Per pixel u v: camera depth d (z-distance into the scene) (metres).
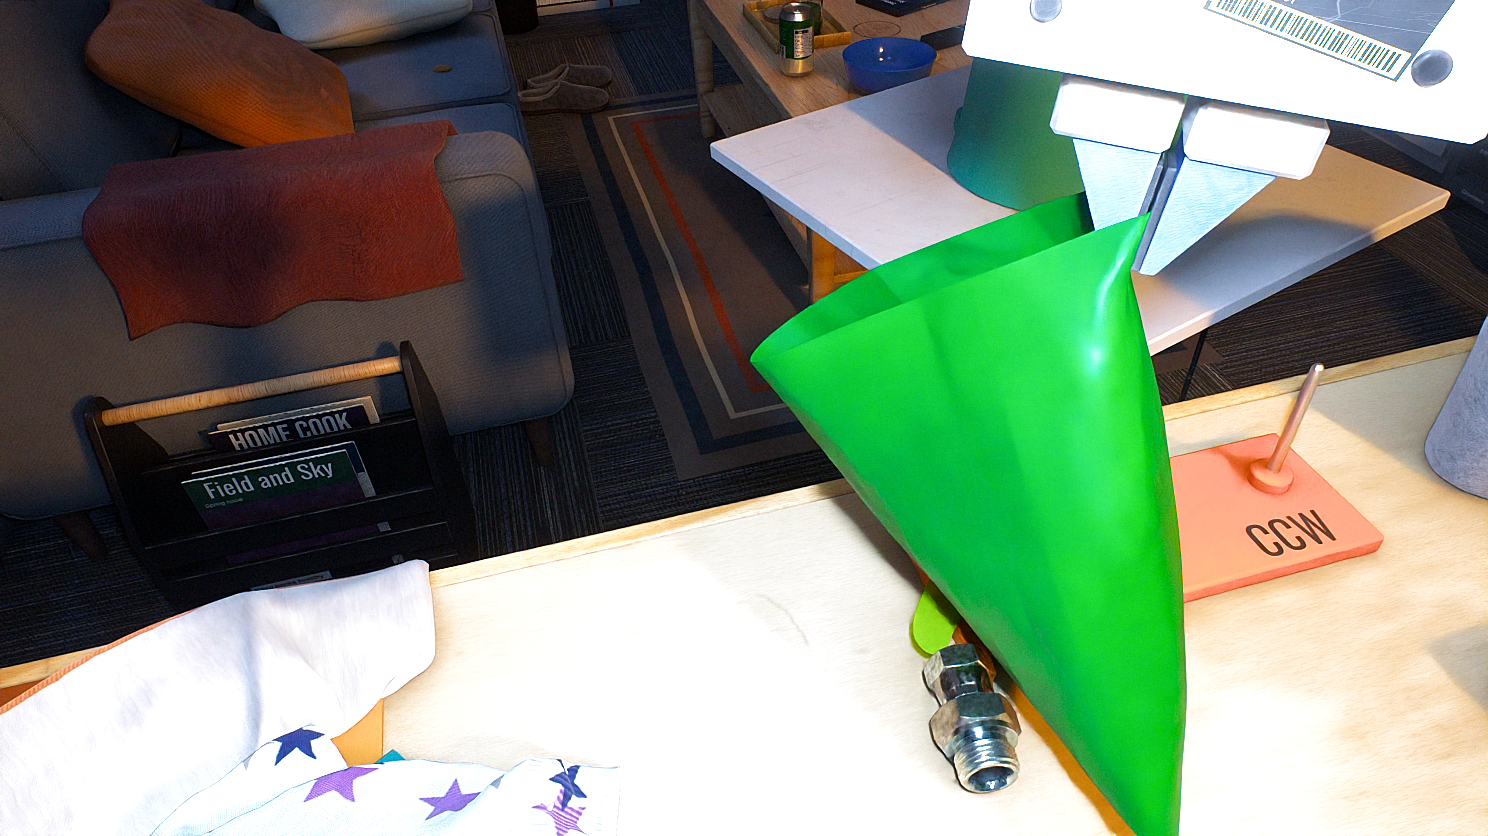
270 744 0.326
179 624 0.397
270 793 0.320
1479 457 0.415
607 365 1.939
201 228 1.214
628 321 2.053
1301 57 0.170
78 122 1.366
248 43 1.641
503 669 0.376
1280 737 0.343
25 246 1.209
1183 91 0.180
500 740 0.353
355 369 1.287
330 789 0.322
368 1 2.059
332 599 0.401
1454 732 0.342
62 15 1.449
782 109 1.761
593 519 1.618
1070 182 0.578
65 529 1.524
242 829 0.302
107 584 1.547
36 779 0.344
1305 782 0.330
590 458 1.733
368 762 0.346
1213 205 0.208
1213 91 0.178
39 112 1.300
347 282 1.317
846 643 0.380
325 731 0.349
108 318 1.278
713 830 0.325
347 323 1.382
